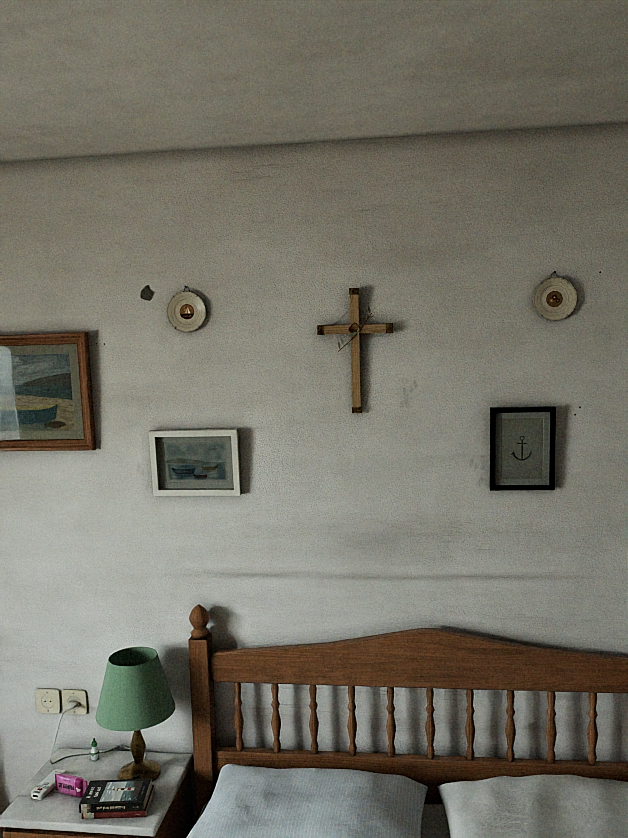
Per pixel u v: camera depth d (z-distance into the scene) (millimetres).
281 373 2121
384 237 2049
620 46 1438
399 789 1946
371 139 2028
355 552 2145
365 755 2144
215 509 2185
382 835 1765
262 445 2148
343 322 2085
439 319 2051
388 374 2084
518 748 2140
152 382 2171
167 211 2117
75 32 1312
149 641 2251
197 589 2216
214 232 2106
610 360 2005
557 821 1793
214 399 2153
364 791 1903
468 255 2025
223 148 2080
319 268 2079
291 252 2084
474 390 2058
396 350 2074
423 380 2073
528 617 2100
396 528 2123
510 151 1986
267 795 1908
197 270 2123
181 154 2096
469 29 1346
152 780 2106
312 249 2076
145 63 1462
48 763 2214
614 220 1970
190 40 1361
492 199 2003
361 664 2107
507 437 2046
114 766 2189
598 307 1996
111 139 1966
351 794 1887
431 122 1896
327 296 2084
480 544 2097
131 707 2023
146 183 2117
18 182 2164
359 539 2139
